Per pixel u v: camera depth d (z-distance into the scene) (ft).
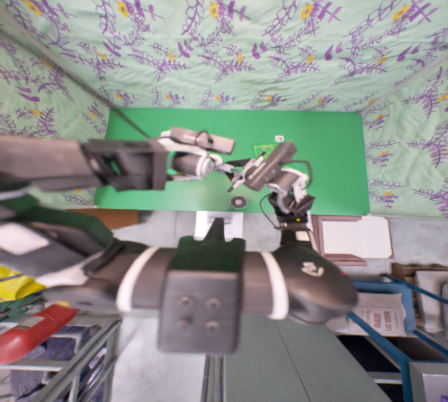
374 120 2.053
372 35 1.261
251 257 0.585
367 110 2.163
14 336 2.602
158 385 3.827
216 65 1.572
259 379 1.962
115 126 2.262
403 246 4.266
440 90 1.428
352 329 3.131
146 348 3.951
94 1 1.097
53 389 2.621
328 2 1.066
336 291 0.445
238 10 1.124
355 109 2.202
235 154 2.182
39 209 0.442
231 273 0.415
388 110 1.881
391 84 1.746
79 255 0.434
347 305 0.411
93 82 1.844
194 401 3.771
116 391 3.816
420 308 3.693
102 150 0.378
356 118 2.247
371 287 3.607
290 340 2.546
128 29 1.269
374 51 1.388
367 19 1.156
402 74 1.614
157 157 0.476
